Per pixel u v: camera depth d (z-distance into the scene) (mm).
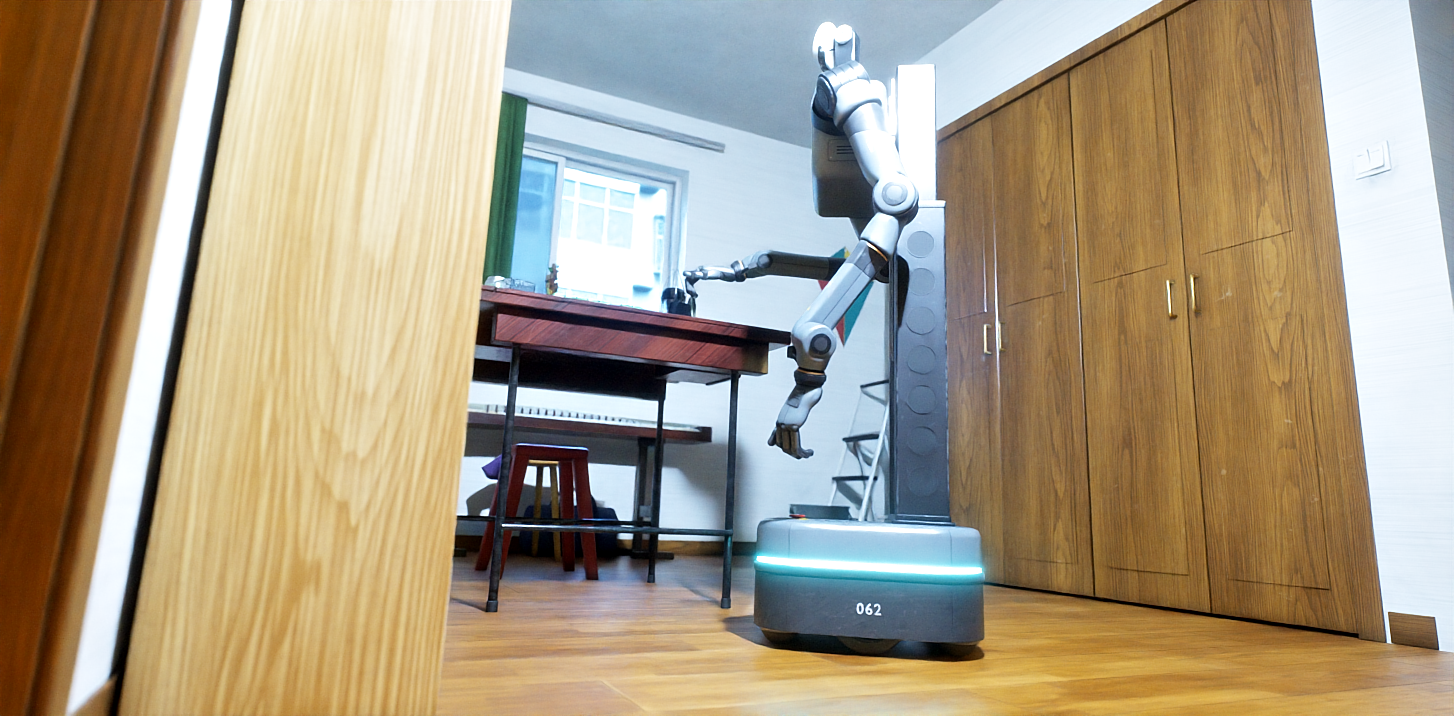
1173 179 2795
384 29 1005
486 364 2691
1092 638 1921
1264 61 2557
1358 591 2142
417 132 1003
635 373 2922
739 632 1773
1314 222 2353
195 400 854
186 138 807
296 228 924
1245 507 2440
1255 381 2459
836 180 1829
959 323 3670
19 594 563
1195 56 2775
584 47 4206
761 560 1660
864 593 1552
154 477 883
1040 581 3088
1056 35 3357
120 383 631
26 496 573
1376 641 2093
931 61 4092
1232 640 1995
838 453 4994
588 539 2843
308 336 912
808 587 1569
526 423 3795
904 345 1745
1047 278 3239
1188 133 2766
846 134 1729
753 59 4250
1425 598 2022
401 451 935
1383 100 2243
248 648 840
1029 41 3492
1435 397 2054
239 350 879
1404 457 2097
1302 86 2431
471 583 2528
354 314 937
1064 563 3001
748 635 1736
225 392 867
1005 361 3390
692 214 4808
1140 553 2729
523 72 4477
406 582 916
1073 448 3028
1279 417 2385
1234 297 2552
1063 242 3192
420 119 1007
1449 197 2136
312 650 865
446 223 1000
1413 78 2185
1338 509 2220
